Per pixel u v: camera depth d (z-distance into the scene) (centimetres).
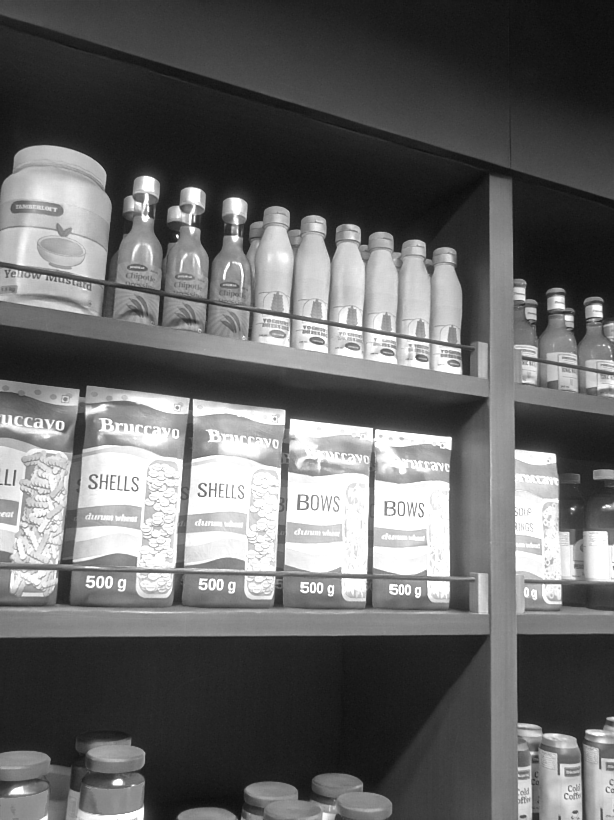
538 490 104.4
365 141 97.2
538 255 131.0
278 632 81.1
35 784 76.7
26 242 80.4
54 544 78.1
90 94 89.5
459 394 96.6
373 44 95.9
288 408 111.0
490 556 93.9
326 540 89.6
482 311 101.1
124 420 82.9
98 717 107.9
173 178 109.1
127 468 81.4
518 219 117.5
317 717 121.6
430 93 98.6
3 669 103.8
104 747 81.4
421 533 95.5
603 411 105.6
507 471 96.8
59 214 81.7
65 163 83.9
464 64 101.8
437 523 96.6
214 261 90.5
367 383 92.6
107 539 79.2
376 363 91.3
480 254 103.0
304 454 91.4
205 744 113.6
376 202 113.9
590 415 106.6
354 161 102.3
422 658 104.5
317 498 90.1
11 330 75.8
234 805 109.7
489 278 100.6
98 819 75.4
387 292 98.1
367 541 93.8
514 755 90.8
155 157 103.4
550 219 117.1
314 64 91.6
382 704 112.4
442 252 104.0
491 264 101.0
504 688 91.7
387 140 97.1
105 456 80.7
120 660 110.4
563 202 111.4
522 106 105.1
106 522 79.5
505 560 94.6
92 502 80.0
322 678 122.9
